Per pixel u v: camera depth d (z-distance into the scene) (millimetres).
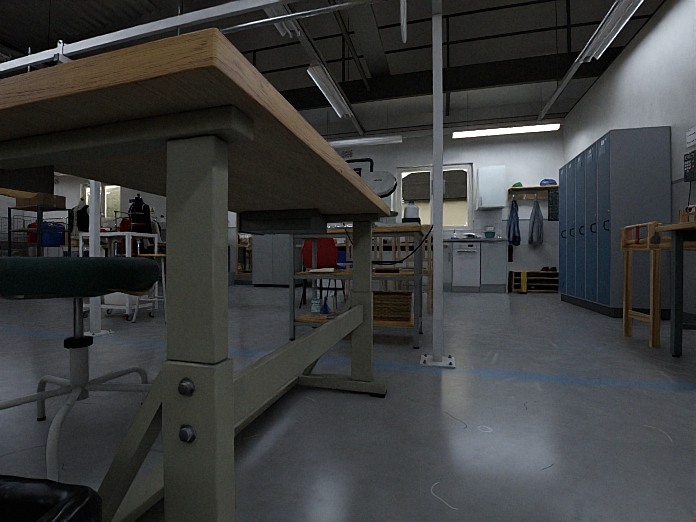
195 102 403
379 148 6714
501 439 1038
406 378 1588
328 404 1301
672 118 3037
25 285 807
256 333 2559
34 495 312
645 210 3119
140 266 980
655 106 3284
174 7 8029
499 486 818
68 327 2725
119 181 809
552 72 4996
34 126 467
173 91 376
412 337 2433
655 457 921
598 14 5680
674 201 3029
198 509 429
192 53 334
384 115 6594
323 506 754
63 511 291
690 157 2749
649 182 3109
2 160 525
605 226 3308
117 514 650
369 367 1387
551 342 2264
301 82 7152
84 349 1010
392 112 6457
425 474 869
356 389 1392
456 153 6327
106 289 886
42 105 403
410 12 6537
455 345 2201
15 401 907
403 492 801
